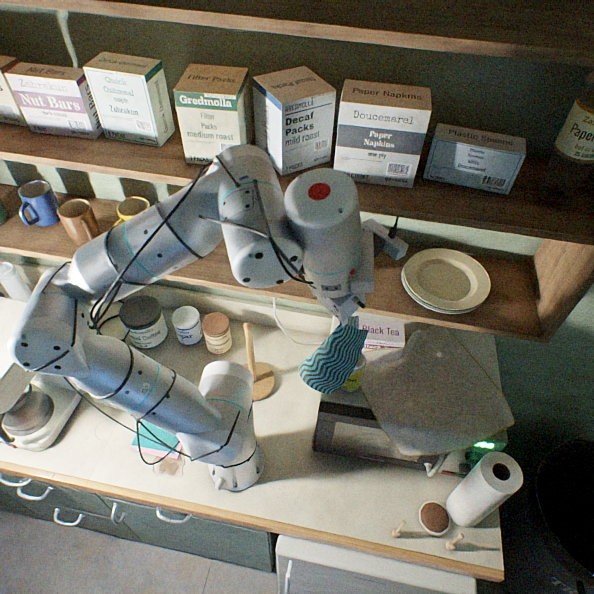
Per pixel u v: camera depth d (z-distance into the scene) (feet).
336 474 4.200
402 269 3.872
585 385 5.101
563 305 3.199
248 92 3.008
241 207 2.014
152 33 3.114
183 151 3.166
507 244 3.863
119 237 2.252
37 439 4.184
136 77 2.835
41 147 3.143
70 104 3.049
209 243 2.285
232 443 2.987
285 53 3.045
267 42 3.014
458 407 3.693
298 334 5.221
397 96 2.669
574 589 4.991
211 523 4.605
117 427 4.428
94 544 6.427
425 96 2.680
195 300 5.195
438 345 4.086
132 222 2.262
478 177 2.927
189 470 4.181
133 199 3.894
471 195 2.940
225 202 2.090
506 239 3.827
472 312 3.587
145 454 4.265
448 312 3.495
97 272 2.278
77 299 2.460
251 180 2.089
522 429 6.067
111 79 2.888
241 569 6.284
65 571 6.203
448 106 3.100
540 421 5.835
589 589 4.809
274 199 2.065
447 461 3.958
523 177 3.091
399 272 3.848
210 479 4.135
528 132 3.127
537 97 2.949
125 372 2.577
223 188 2.131
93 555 6.338
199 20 2.219
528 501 5.101
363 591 4.537
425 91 2.722
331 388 3.390
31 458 4.207
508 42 2.051
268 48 3.042
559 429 5.891
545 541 4.813
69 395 4.482
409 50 2.886
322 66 3.062
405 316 3.565
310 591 5.145
